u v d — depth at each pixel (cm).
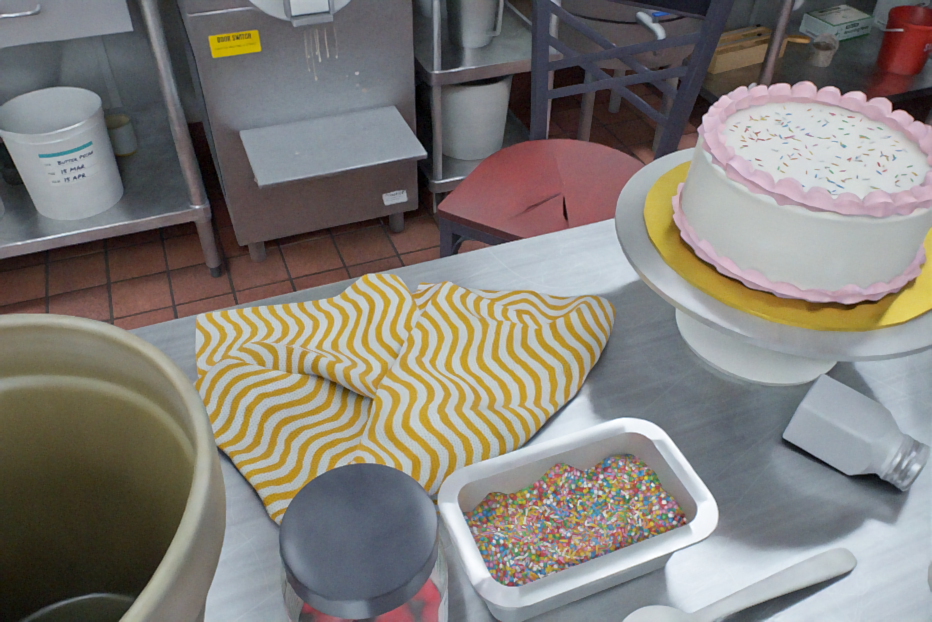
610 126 287.4
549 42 177.9
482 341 69.6
